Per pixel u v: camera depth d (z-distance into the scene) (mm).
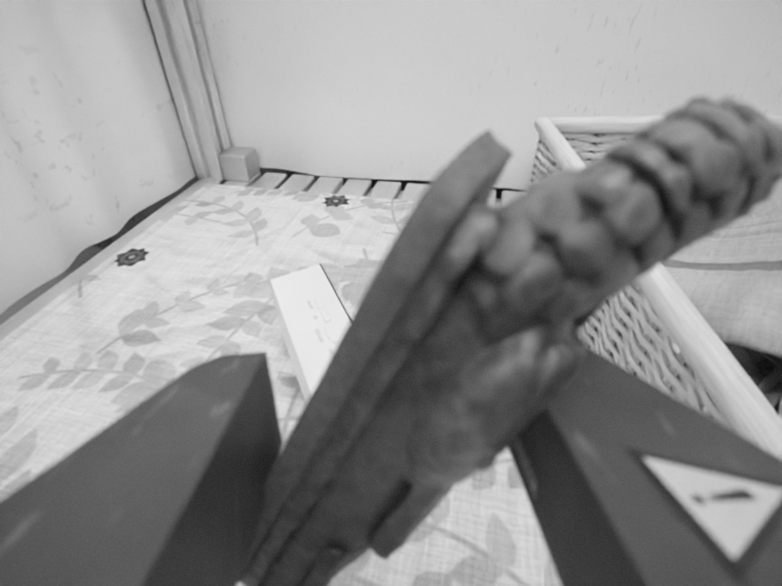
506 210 58
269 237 475
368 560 219
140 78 500
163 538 52
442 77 504
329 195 555
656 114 470
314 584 93
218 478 67
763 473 56
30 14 378
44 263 416
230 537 71
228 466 72
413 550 222
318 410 74
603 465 58
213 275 421
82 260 820
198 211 529
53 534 54
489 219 59
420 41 486
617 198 52
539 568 214
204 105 546
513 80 485
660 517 50
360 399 71
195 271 427
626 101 466
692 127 52
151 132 527
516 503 239
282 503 87
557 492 67
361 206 528
